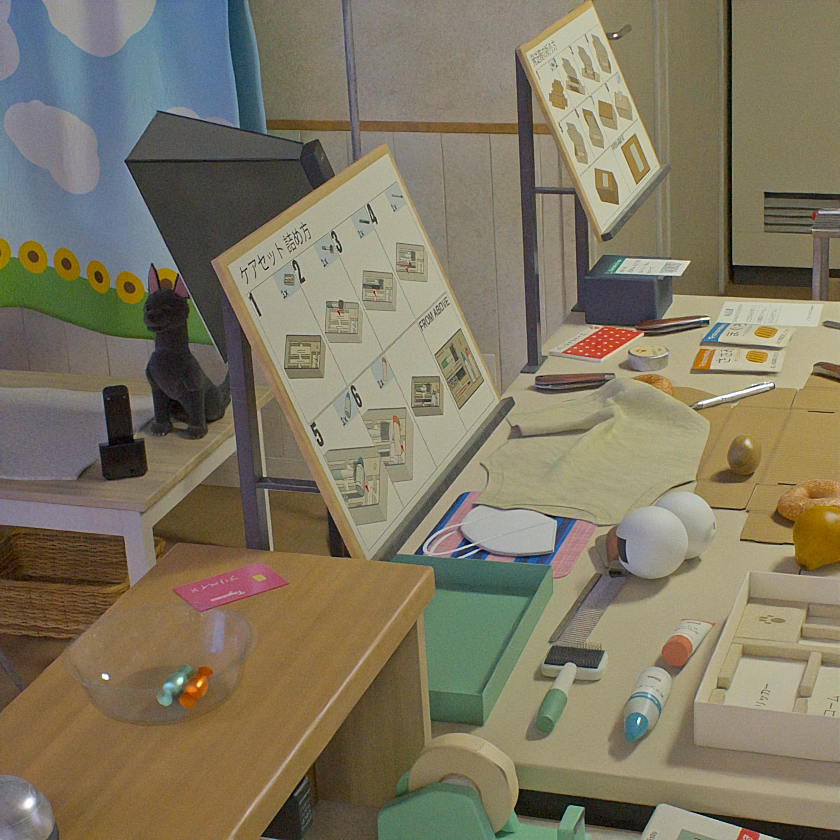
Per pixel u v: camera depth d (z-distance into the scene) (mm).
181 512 4363
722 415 2526
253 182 3271
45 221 4146
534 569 2075
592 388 2657
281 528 4247
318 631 1592
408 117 4019
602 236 2602
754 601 1994
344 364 1854
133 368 4460
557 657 1911
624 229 4420
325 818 1769
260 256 1774
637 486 2320
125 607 1656
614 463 2391
